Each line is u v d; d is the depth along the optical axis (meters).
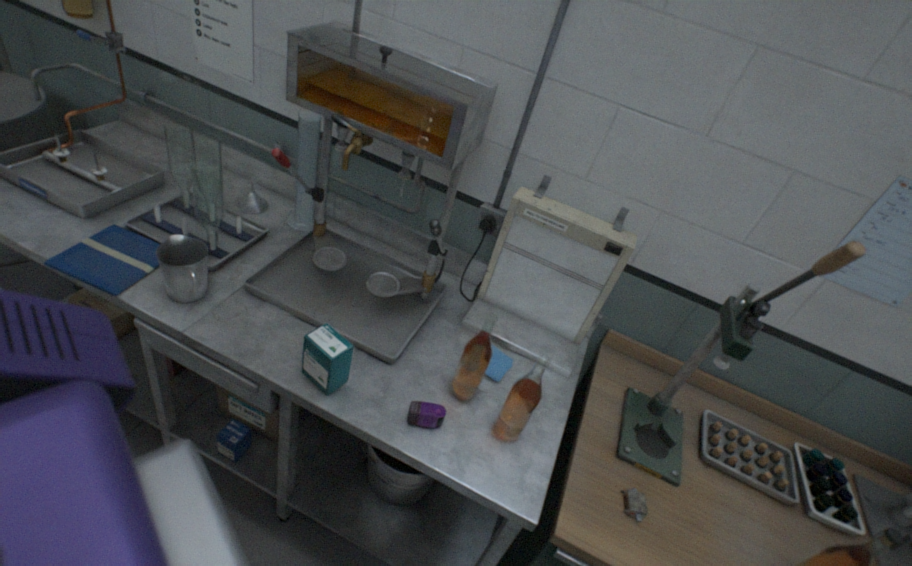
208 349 1.275
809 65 1.098
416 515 1.742
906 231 1.185
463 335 1.519
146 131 1.954
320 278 1.551
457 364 1.424
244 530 1.738
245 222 1.670
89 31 1.855
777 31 1.089
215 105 1.805
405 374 1.352
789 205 1.255
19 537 0.343
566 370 1.472
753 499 1.312
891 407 1.421
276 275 1.515
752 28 1.103
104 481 0.383
